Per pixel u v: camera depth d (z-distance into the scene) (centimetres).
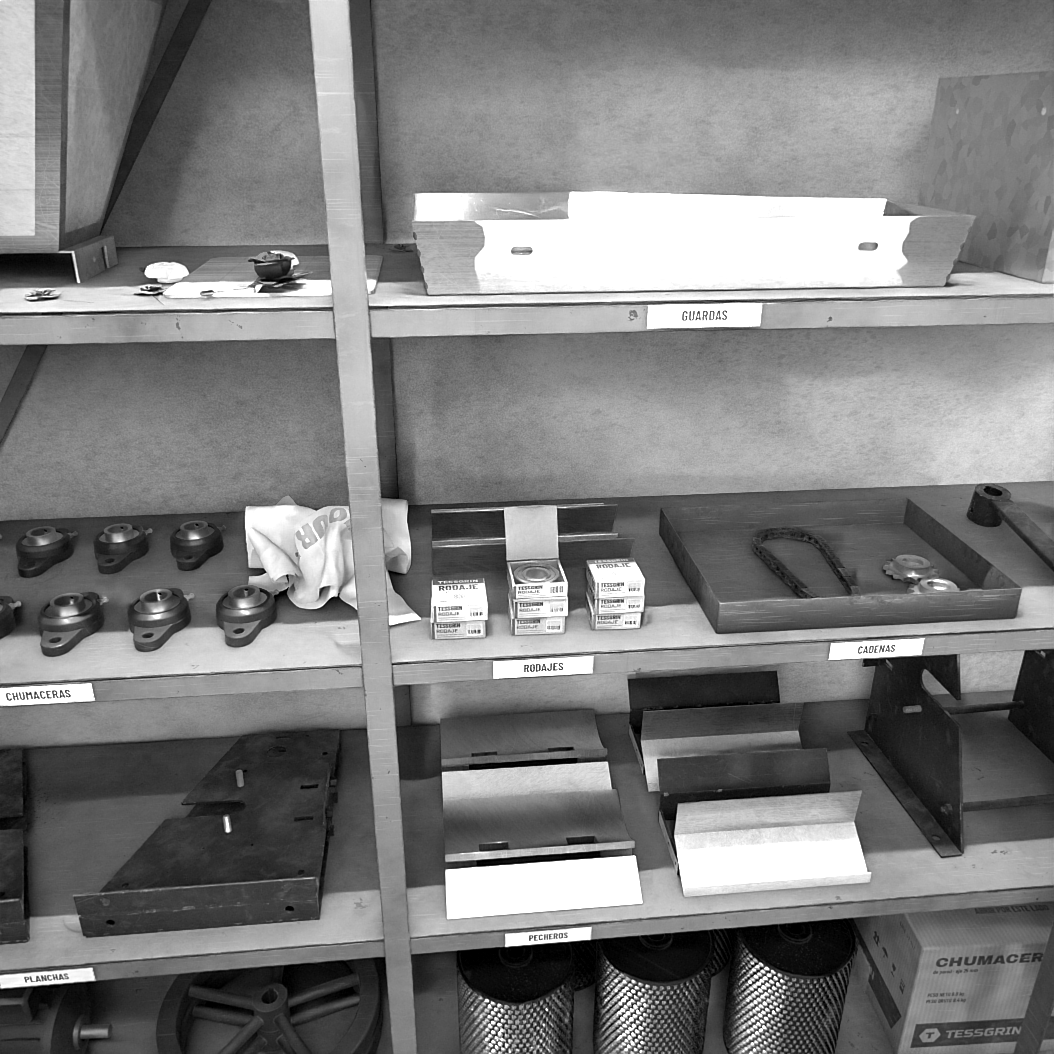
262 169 122.4
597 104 123.4
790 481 148.4
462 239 87.5
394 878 112.9
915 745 140.5
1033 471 152.1
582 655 103.3
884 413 145.3
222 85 118.0
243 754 145.6
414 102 121.1
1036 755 150.6
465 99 121.5
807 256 91.8
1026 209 98.9
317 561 114.4
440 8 117.1
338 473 140.1
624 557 121.1
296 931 118.1
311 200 124.5
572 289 91.3
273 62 117.6
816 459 147.3
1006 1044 147.7
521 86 121.6
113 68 96.4
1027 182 98.5
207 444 136.3
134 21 98.8
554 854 130.4
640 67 122.1
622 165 126.8
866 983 158.2
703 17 120.5
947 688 131.3
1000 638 108.2
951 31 124.3
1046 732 150.0
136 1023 153.5
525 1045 133.0
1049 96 94.6
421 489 142.5
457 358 135.0
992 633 107.8
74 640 103.8
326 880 126.0
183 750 151.6
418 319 86.8
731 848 126.8
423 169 124.4
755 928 141.3
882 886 125.1
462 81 120.7
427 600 114.0
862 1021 154.0
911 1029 144.8
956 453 149.4
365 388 88.6
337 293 84.8
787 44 122.8
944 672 131.8
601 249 89.4
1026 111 98.2
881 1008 152.9
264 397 134.4
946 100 113.0
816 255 91.8
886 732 149.0
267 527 118.7
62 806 139.3
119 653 102.8
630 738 154.6
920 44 124.5
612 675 159.6
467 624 104.9
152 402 133.1
